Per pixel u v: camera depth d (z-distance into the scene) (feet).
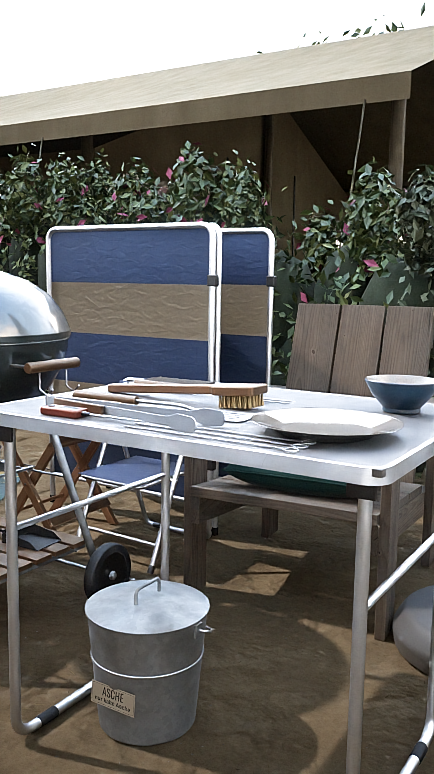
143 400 4.730
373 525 6.278
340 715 5.307
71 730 5.098
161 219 13.325
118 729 4.932
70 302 9.671
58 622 6.713
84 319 9.578
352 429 3.985
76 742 4.970
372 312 8.519
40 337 6.000
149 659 4.768
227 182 12.750
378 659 6.098
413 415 4.615
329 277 11.167
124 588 5.303
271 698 5.508
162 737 4.925
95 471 8.225
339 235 11.651
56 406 4.429
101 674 4.931
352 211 11.316
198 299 8.625
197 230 8.529
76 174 15.132
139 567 7.975
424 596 6.475
